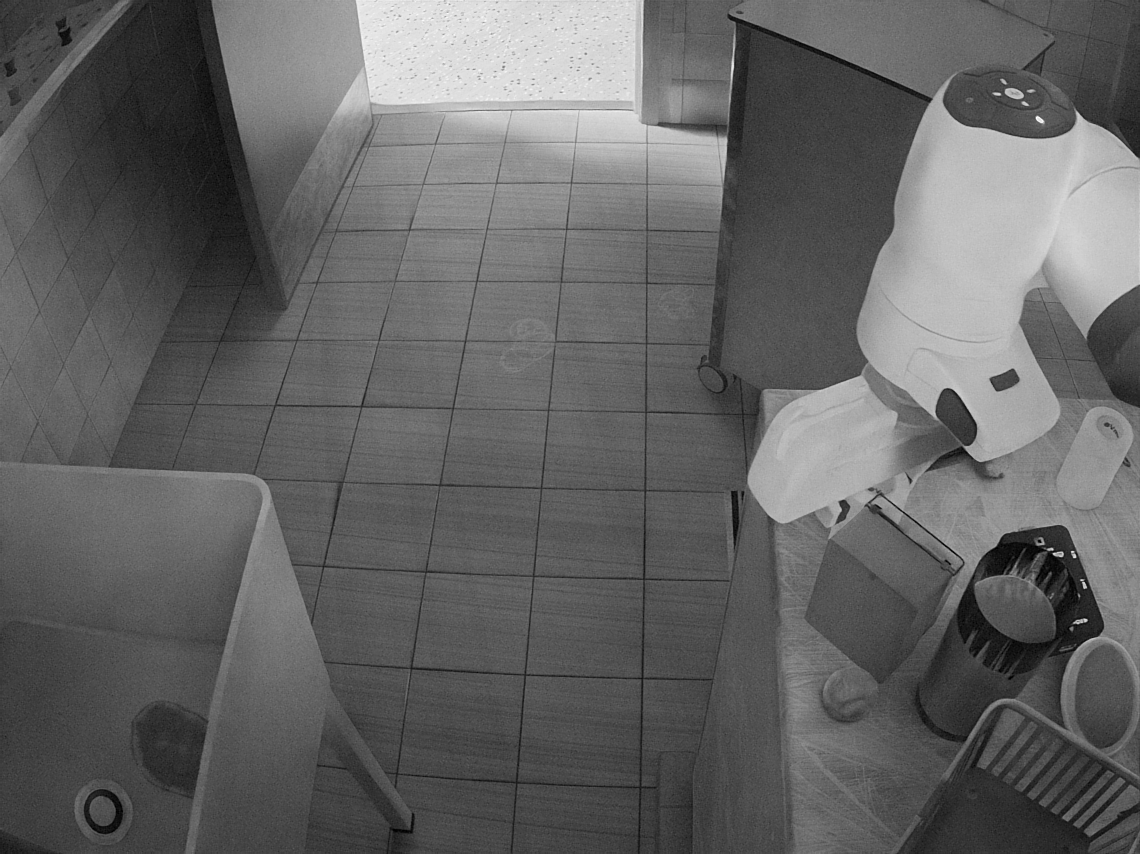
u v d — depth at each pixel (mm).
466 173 2665
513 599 1794
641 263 2399
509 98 2931
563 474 1981
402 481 1974
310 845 1475
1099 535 699
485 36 3227
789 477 560
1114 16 2349
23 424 1624
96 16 1366
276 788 884
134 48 1921
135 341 2119
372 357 2203
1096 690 570
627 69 3042
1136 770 567
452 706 1654
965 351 502
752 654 803
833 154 1512
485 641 1738
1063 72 2542
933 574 569
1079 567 653
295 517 1916
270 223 2148
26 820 928
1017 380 507
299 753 973
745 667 847
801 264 1711
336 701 1175
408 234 2495
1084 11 2362
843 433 549
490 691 1673
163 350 2238
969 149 428
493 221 2518
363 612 1775
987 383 503
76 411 1846
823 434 546
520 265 2401
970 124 425
